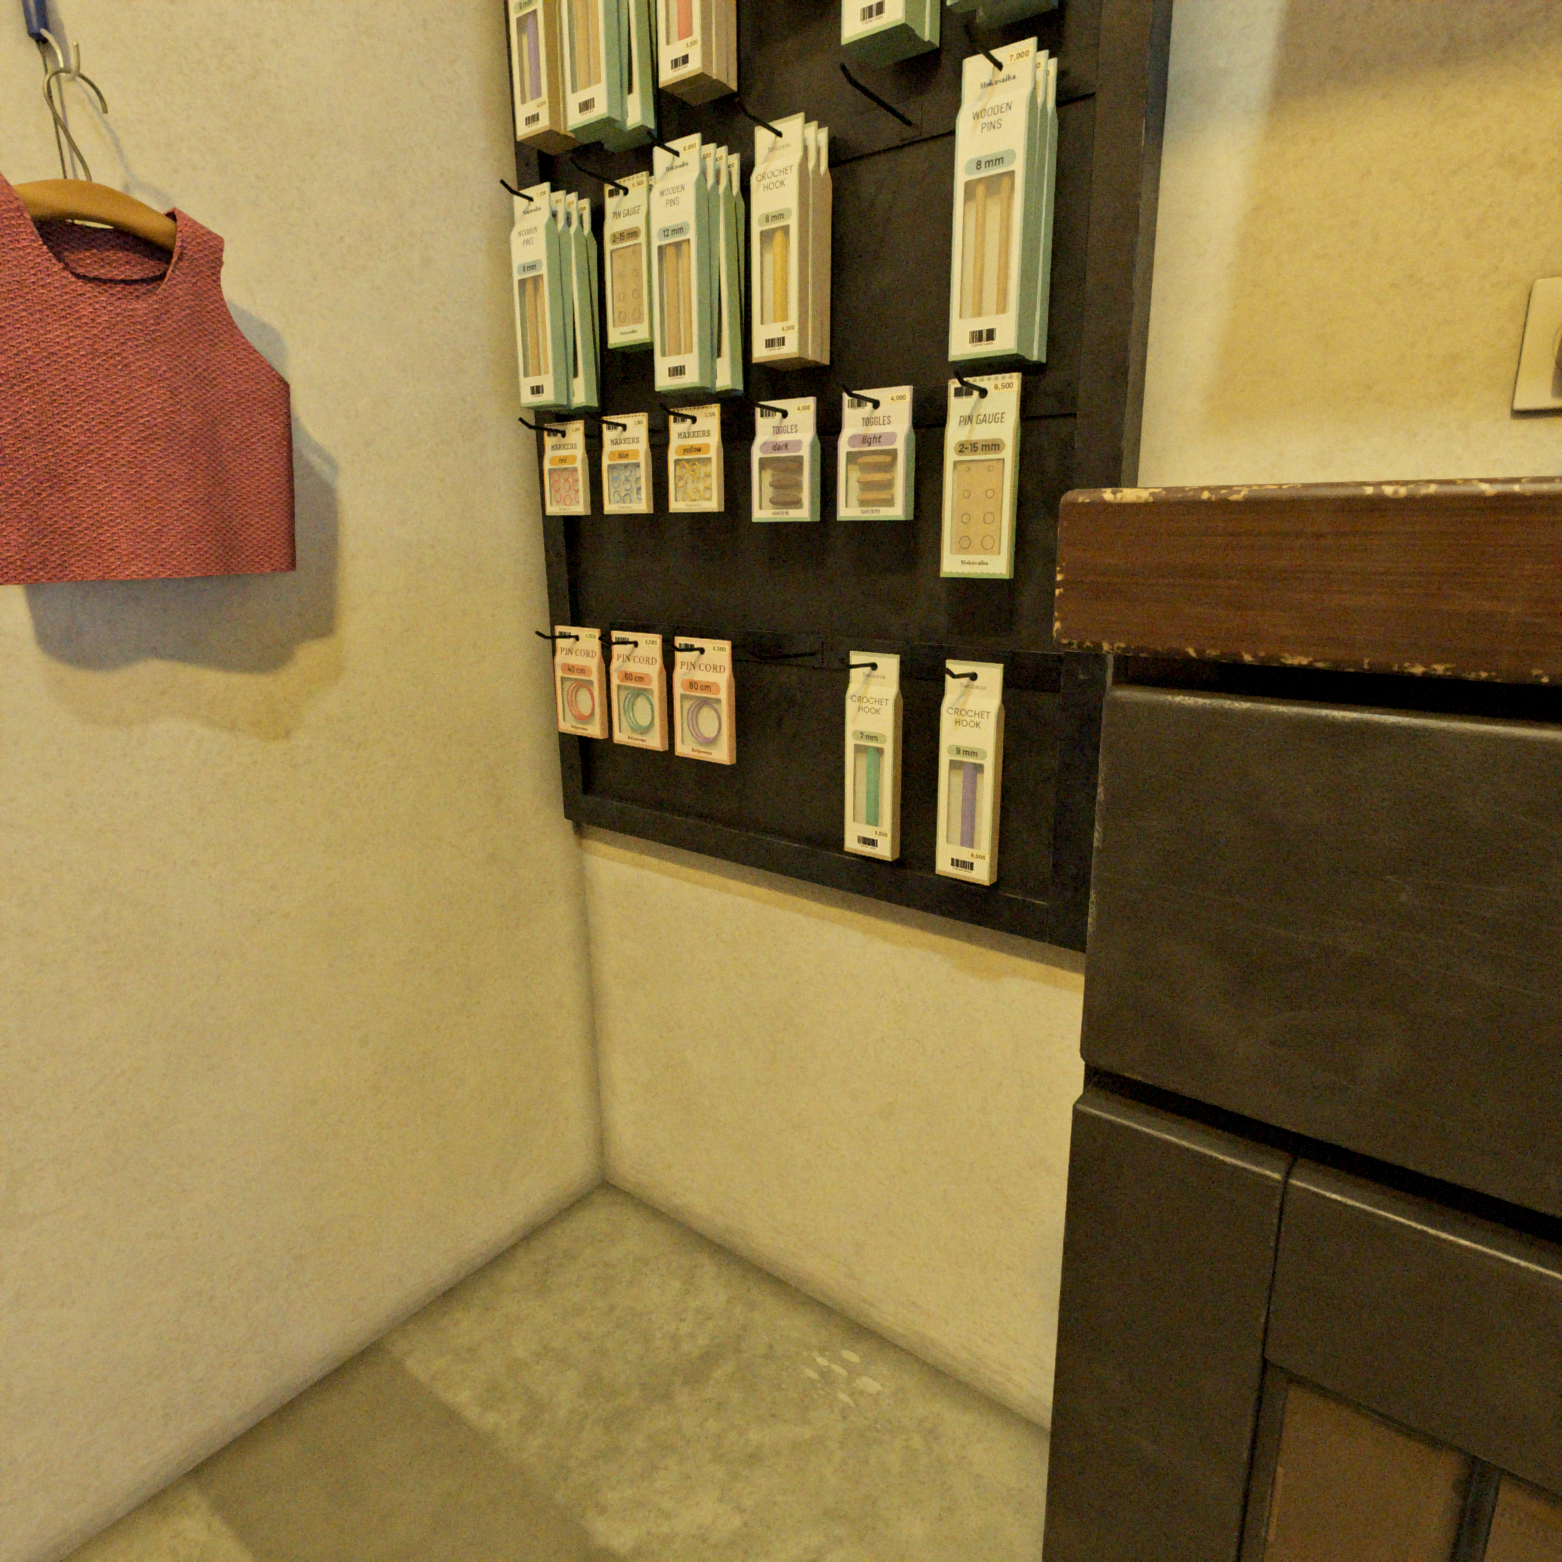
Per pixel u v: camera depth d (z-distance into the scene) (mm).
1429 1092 180
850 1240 1273
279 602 1049
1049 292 842
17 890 902
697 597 1161
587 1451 1124
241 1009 1080
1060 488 872
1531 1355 179
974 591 943
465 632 1234
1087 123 796
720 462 1018
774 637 1098
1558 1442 179
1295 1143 211
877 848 995
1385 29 694
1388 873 177
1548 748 159
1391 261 719
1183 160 786
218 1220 1094
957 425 849
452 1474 1100
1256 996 196
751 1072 1321
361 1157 1225
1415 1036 180
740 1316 1311
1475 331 698
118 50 871
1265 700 185
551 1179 1489
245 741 1042
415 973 1248
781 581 1081
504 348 1219
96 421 829
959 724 903
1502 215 677
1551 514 149
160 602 960
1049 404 858
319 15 996
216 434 911
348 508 1093
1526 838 163
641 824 1282
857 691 976
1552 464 688
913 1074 1152
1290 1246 202
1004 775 965
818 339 948
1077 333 835
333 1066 1177
